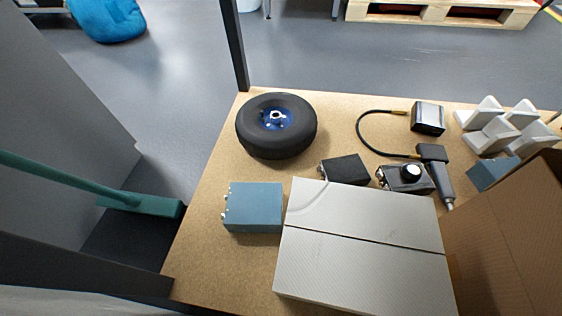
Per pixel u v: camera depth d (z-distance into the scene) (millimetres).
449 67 1155
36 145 519
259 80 1143
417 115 668
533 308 269
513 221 309
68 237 620
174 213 607
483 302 344
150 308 514
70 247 630
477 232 374
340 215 366
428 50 1264
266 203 491
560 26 1405
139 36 1518
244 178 603
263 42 1389
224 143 681
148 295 379
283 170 613
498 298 319
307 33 1441
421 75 1120
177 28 1569
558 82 1052
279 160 634
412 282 304
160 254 643
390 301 292
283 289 305
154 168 831
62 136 574
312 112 637
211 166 631
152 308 522
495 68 1137
